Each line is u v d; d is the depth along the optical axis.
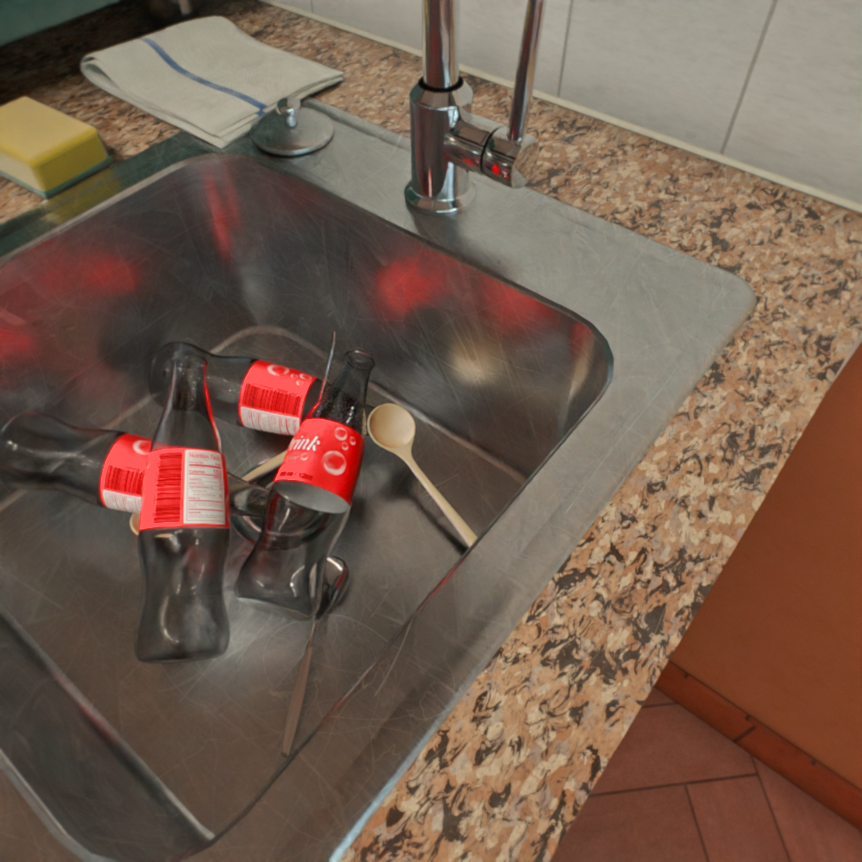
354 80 0.614
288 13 0.708
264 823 0.250
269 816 0.251
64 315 0.510
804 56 0.447
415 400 0.588
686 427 0.365
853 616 0.770
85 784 0.317
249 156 0.533
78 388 0.548
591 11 0.518
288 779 0.259
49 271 0.485
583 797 0.256
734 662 0.988
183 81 0.600
